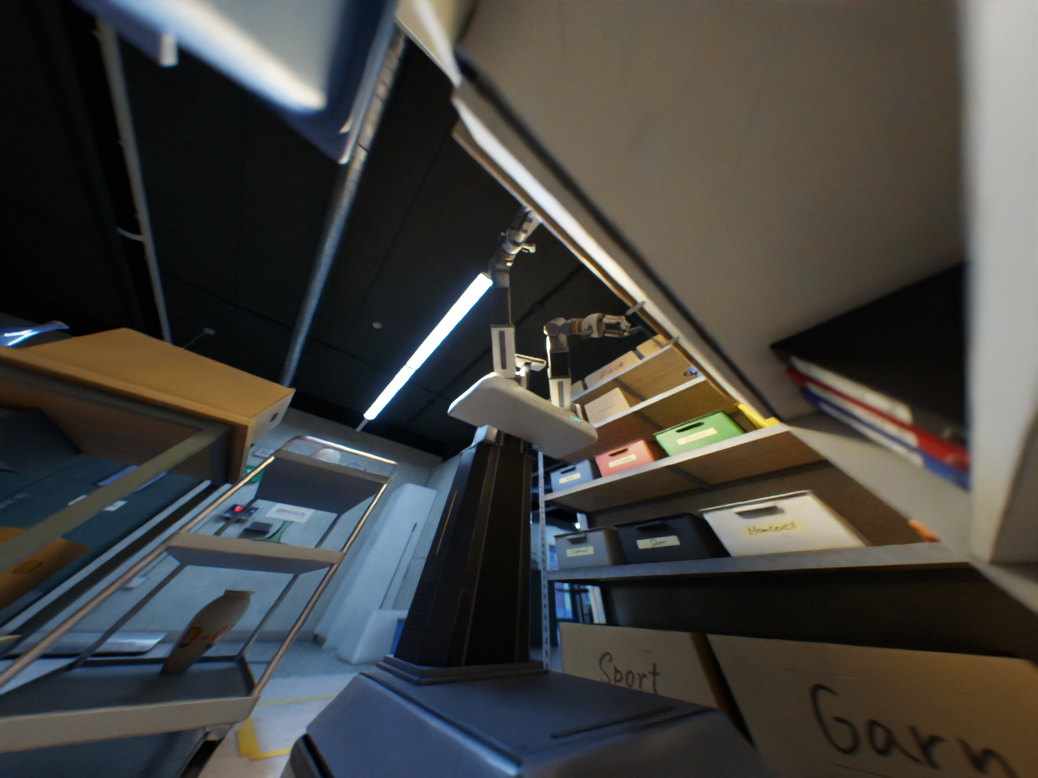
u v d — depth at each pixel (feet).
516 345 10.662
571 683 1.440
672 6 0.580
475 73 0.762
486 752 0.737
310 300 7.769
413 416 14.978
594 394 6.017
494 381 2.656
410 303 9.355
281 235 7.762
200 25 0.476
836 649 1.685
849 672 1.604
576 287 8.661
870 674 1.554
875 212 0.855
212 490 3.695
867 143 0.733
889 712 1.448
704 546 2.539
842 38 0.604
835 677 1.625
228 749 2.199
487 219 7.242
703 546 2.539
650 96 0.682
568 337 10.252
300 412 12.839
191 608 7.217
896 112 0.687
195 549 2.121
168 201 7.196
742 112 0.698
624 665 2.391
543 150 0.817
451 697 1.127
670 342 1.514
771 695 1.741
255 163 6.494
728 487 3.789
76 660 2.519
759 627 2.747
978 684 1.341
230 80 5.463
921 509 1.153
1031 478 0.424
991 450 0.411
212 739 1.676
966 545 1.026
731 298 1.102
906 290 1.021
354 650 5.596
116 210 5.661
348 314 9.813
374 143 5.151
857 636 2.317
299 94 0.675
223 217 7.450
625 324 2.292
